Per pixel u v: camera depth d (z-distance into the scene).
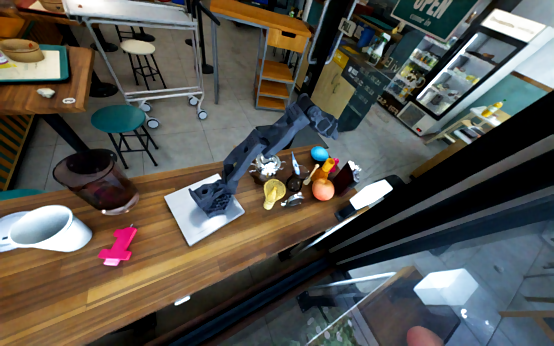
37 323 0.316
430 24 0.556
